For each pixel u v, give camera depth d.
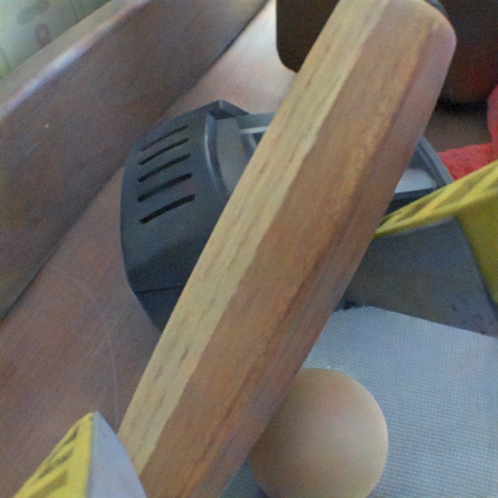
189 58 0.287
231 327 0.068
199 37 0.291
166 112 0.280
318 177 0.061
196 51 0.293
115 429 0.154
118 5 0.215
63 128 0.192
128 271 0.136
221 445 0.074
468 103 0.276
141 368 0.170
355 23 0.058
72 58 0.185
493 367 0.159
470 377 0.157
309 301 0.067
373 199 0.064
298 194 0.062
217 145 0.156
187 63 0.286
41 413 0.159
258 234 0.064
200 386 0.071
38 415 0.158
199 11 0.281
